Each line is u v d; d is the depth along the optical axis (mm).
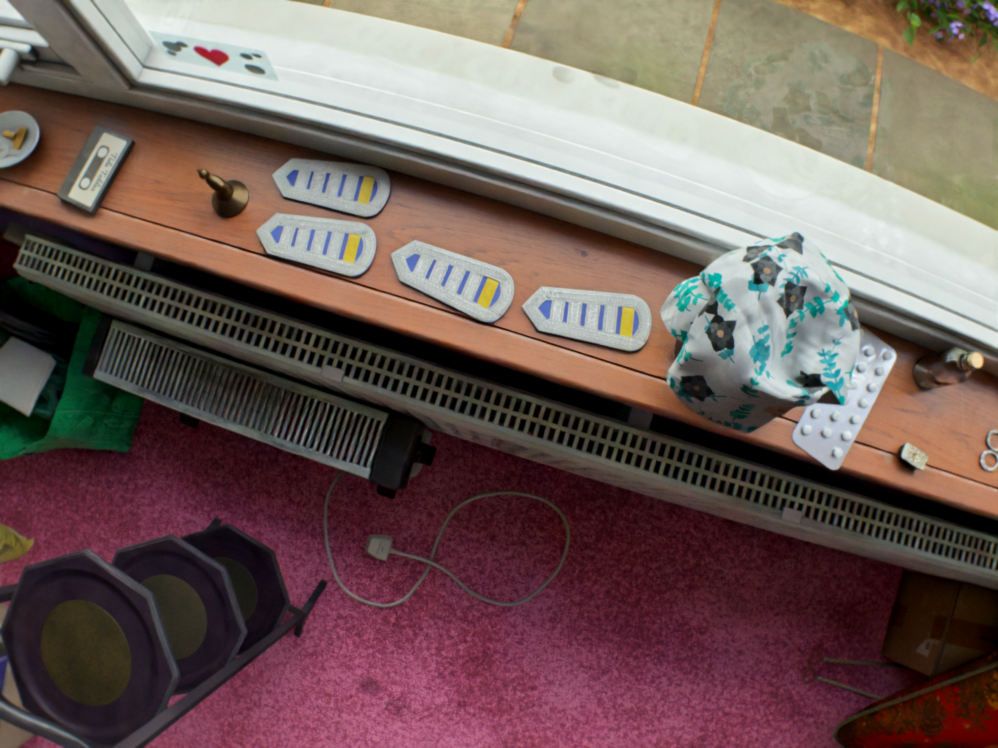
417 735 1339
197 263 733
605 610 1387
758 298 547
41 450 1219
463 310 725
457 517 1410
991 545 849
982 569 843
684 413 719
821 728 1348
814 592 1396
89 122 758
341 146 721
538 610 1384
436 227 743
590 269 739
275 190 747
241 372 1057
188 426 1426
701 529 1413
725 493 856
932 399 726
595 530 1412
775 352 564
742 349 549
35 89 765
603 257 742
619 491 1424
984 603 1178
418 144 689
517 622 1380
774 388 550
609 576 1396
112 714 684
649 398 720
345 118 693
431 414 874
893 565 1406
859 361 729
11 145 748
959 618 1175
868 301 691
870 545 857
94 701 685
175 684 691
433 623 1377
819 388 553
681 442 869
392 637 1371
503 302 727
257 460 1418
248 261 734
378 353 874
